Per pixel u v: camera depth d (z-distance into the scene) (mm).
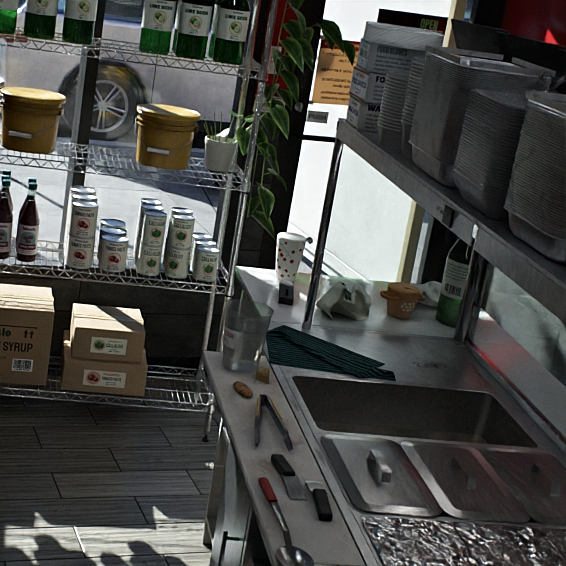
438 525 2090
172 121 4134
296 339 2959
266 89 4363
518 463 2397
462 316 3105
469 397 2797
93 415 4533
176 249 4247
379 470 2268
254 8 4326
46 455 4147
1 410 4455
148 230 4216
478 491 2241
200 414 4692
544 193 1755
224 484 3156
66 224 4432
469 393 2794
